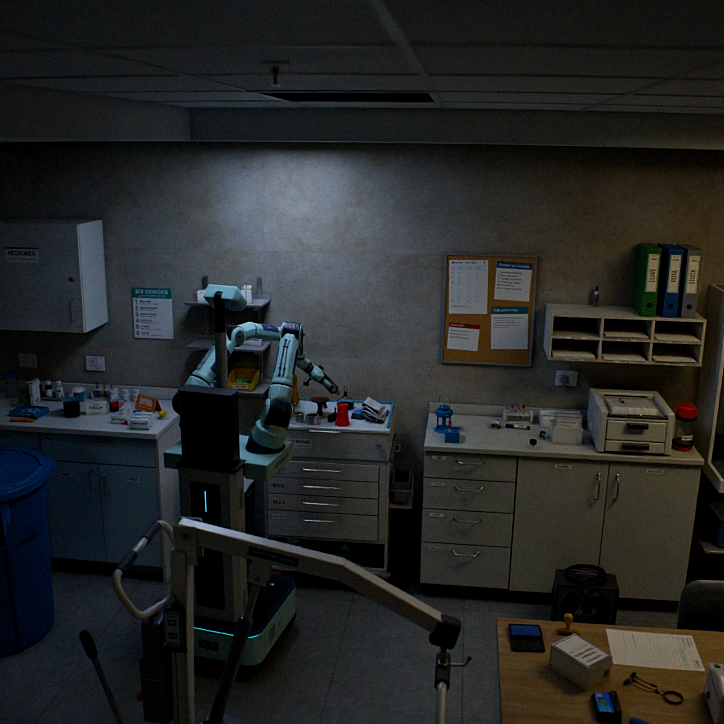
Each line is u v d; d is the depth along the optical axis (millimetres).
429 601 4426
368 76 2080
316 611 4315
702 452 4343
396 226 4478
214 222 4598
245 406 4856
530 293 4467
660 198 4267
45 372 4966
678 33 1199
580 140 3680
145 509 4454
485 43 1384
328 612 4307
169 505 4559
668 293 4111
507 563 4325
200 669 3808
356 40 1372
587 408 4602
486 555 4328
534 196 4346
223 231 4605
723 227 4263
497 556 4322
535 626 2864
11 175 4675
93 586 4511
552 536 4255
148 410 4649
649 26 1143
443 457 4216
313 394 4784
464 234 4443
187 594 2590
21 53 1555
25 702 3535
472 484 4236
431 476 4253
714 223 4264
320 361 4728
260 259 4619
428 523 4323
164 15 1112
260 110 3823
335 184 4461
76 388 4808
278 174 4485
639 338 4162
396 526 4932
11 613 3819
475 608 4361
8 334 4933
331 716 3504
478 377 4636
